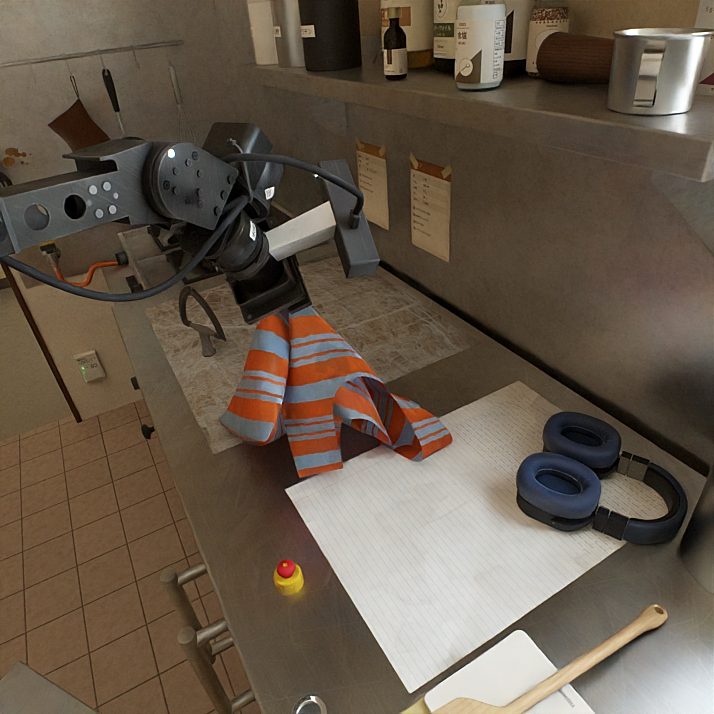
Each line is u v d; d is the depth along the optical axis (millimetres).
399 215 1137
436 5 684
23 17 1462
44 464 1927
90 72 1604
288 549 627
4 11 1435
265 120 1637
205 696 1227
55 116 1612
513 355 921
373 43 997
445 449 745
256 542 639
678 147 365
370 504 674
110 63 1619
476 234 933
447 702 446
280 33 908
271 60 1014
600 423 692
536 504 614
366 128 1135
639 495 652
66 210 358
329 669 509
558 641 514
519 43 615
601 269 723
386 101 658
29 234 317
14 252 312
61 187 328
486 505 659
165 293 1229
